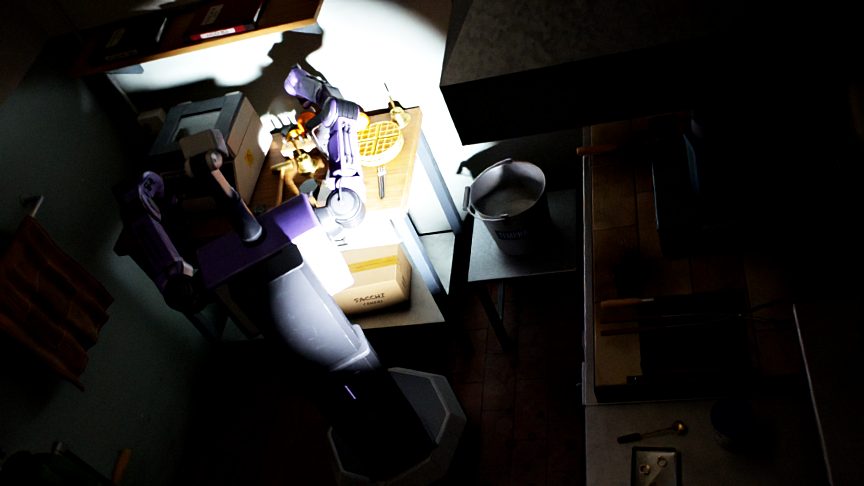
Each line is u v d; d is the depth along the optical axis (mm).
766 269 1864
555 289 3216
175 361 3217
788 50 1042
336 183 2181
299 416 3217
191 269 2227
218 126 2700
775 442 1668
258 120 2870
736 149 1715
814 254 1697
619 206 2131
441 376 2873
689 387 1759
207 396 3371
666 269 1953
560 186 3047
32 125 2656
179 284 2137
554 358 3010
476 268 2804
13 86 2600
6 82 2575
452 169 3045
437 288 2827
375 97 2817
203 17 2521
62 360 2565
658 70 1090
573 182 3023
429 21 2551
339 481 2718
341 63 2720
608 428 1806
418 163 3042
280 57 2731
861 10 987
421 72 2710
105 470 2783
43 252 2535
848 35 1016
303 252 2100
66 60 2841
